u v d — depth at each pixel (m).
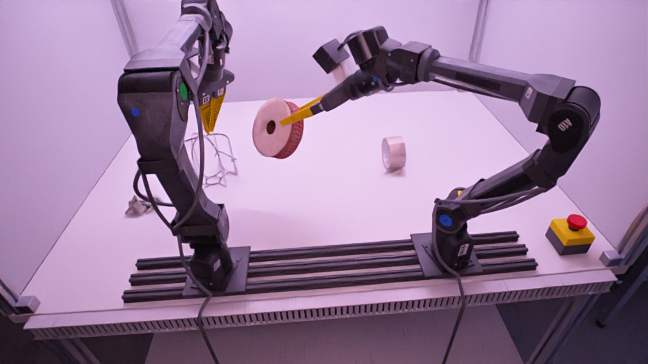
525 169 0.577
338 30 1.385
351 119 1.378
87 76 1.079
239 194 1.037
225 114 1.435
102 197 1.040
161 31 1.333
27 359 1.538
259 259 0.835
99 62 1.148
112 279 0.807
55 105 0.931
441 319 1.403
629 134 0.784
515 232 0.868
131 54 1.346
